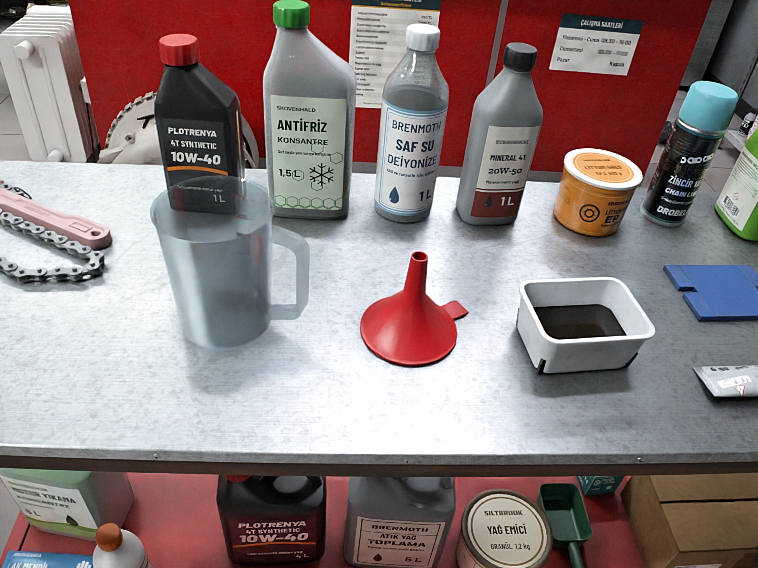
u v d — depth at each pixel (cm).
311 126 71.8
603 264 78.1
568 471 57.0
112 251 72.8
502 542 108.0
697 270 77.3
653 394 61.3
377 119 224.5
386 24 201.7
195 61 68.7
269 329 64.6
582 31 205.1
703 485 117.5
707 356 66.2
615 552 120.0
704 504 114.2
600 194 78.0
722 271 77.5
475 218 81.6
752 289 75.0
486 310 69.5
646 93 220.8
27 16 227.0
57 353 59.7
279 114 70.8
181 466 54.1
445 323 64.4
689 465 57.5
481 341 65.5
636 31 205.4
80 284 67.8
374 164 236.8
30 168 86.2
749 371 61.9
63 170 86.3
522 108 71.9
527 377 62.0
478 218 81.6
